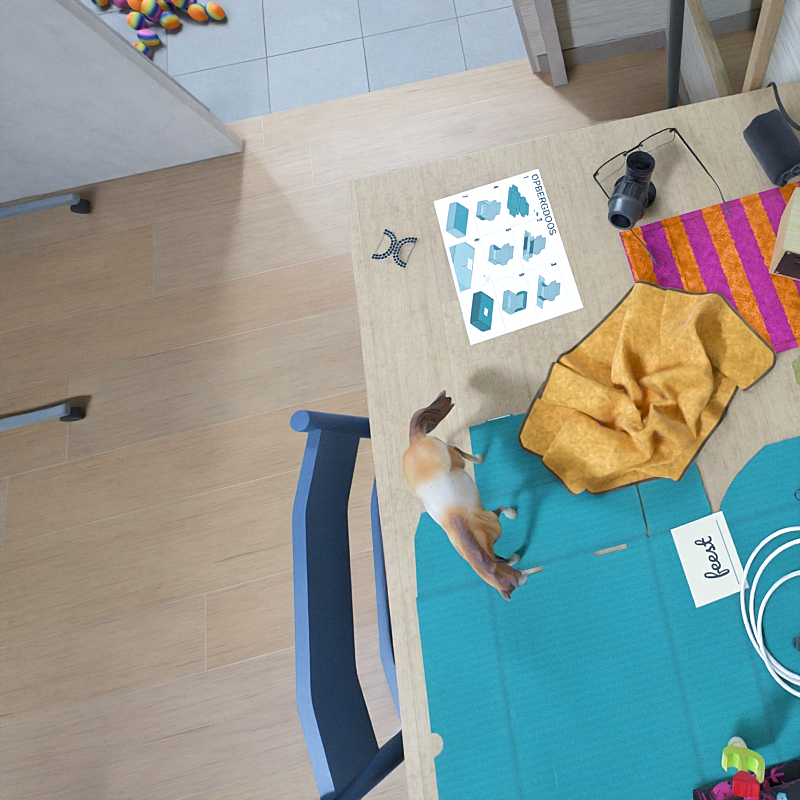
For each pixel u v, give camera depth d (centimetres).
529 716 59.5
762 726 58.9
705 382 65.5
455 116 169.4
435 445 56.1
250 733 125.4
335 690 60.3
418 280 73.7
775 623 61.6
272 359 149.1
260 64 175.8
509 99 170.8
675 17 83.4
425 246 75.0
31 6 114.1
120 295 154.8
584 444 64.0
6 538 137.6
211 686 128.1
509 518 65.0
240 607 132.5
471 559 50.3
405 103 171.0
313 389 146.7
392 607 62.8
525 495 65.7
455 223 75.8
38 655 130.4
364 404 145.4
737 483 65.8
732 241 74.2
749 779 51.2
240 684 128.1
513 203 76.6
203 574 134.6
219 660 129.5
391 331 71.8
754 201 75.8
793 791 54.9
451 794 57.7
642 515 64.9
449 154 165.8
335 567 65.0
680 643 61.2
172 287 155.2
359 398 145.9
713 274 72.9
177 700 127.4
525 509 65.3
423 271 74.0
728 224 74.9
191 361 149.3
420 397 69.4
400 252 74.8
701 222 75.0
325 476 65.0
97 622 132.1
